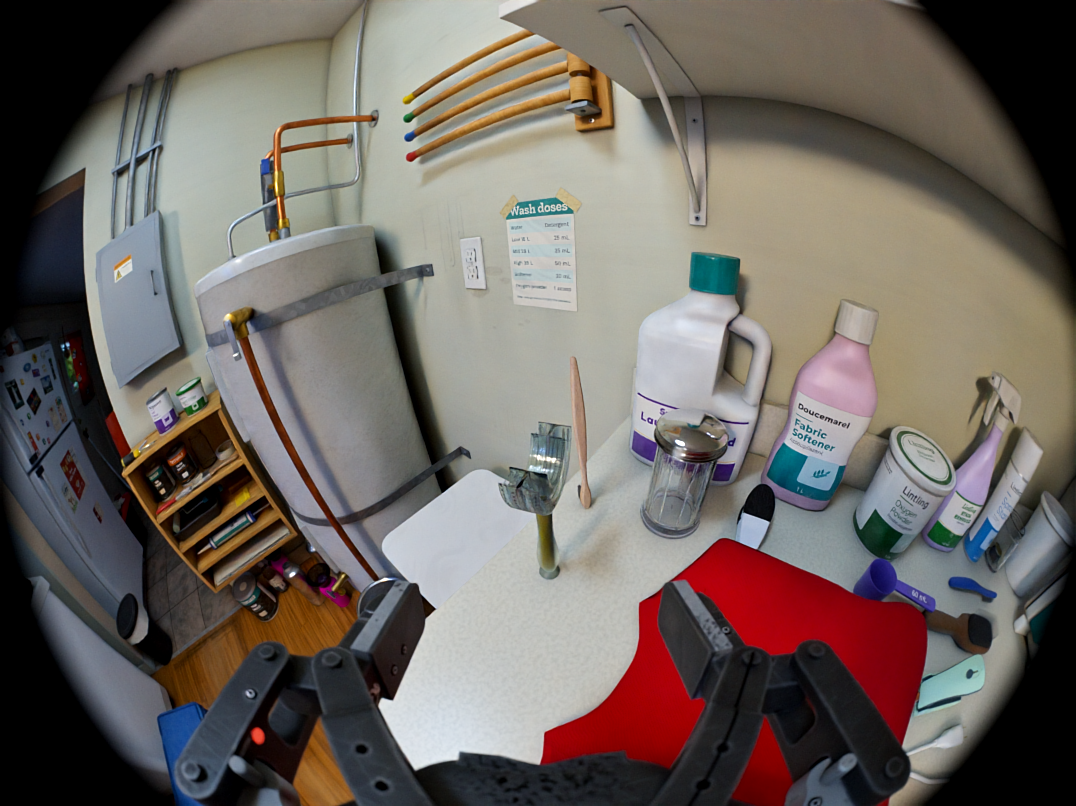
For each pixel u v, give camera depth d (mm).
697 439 271
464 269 667
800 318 331
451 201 603
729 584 230
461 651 238
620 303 495
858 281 256
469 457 1051
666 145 328
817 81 113
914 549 209
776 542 301
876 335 264
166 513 522
